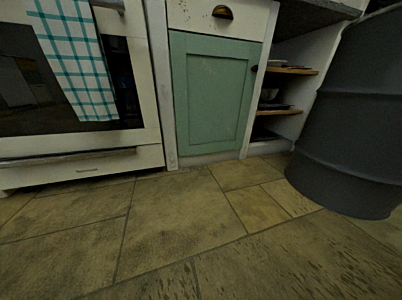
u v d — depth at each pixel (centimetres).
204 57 59.8
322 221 55.2
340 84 49.9
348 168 51.6
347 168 51.8
